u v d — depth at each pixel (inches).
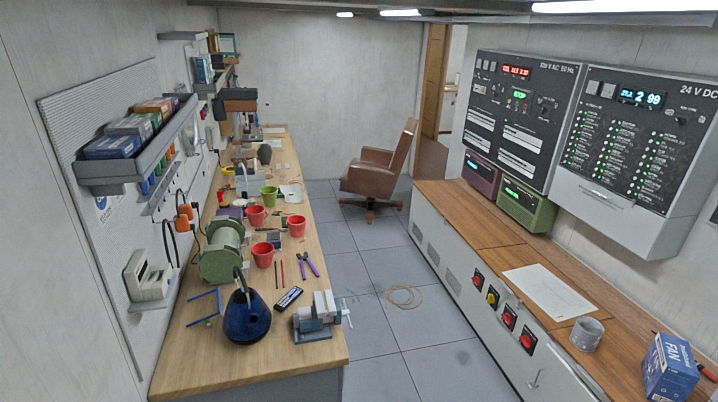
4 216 23.40
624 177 69.11
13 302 23.57
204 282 62.58
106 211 36.51
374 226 148.19
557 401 67.82
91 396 31.81
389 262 126.31
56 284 28.19
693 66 63.15
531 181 94.24
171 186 60.22
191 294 59.78
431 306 107.35
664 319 71.46
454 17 87.60
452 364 89.26
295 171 109.57
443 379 85.40
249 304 47.69
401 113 183.94
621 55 75.73
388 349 92.68
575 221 90.91
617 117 69.53
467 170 127.52
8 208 23.81
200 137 88.59
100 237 34.90
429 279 118.67
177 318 54.95
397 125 186.39
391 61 170.73
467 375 86.61
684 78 58.01
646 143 64.54
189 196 72.18
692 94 56.93
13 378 23.04
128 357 39.77
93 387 32.25
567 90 80.60
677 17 40.67
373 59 168.23
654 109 62.28
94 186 33.54
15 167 24.76
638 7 27.05
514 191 103.21
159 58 60.78
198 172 82.67
